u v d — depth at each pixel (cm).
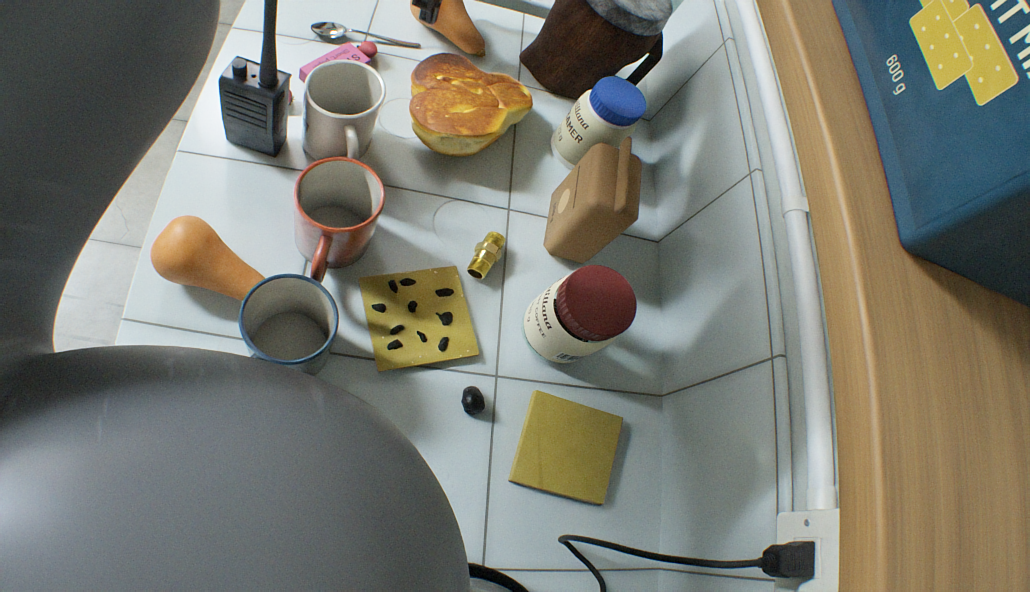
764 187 55.5
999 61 15.0
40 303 15.6
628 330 67.3
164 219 54.5
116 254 126.3
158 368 13.7
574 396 62.5
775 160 51.9
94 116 12.5
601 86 62.7
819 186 19.9
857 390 16.8
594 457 59.6
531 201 69.0
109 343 119.6
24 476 9.7
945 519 15.6
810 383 43.6
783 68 22.5
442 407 57.7
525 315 61.9
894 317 17.6
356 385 55.7
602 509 59.2
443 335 59.3
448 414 57.6
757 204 55.3
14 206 11.2
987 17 15.4
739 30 63.3
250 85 49.6
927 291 18.8
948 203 16.8
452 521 17.8
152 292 51.9
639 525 59.8
